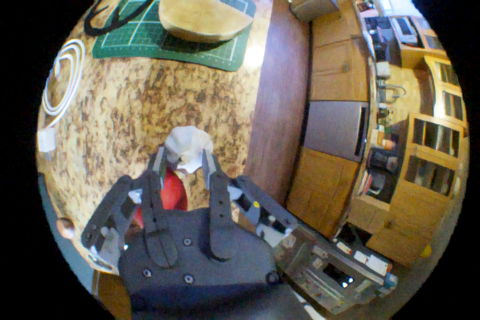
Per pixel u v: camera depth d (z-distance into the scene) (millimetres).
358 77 900
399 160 610
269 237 69
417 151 541
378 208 734
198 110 154
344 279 650
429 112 450
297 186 1600
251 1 132
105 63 64
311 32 1362
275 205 86
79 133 62
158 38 94
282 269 1406
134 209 60
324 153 1303
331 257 881
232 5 122
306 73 1496
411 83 605
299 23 1243
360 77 880
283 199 1797
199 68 139
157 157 90
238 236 59
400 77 731
